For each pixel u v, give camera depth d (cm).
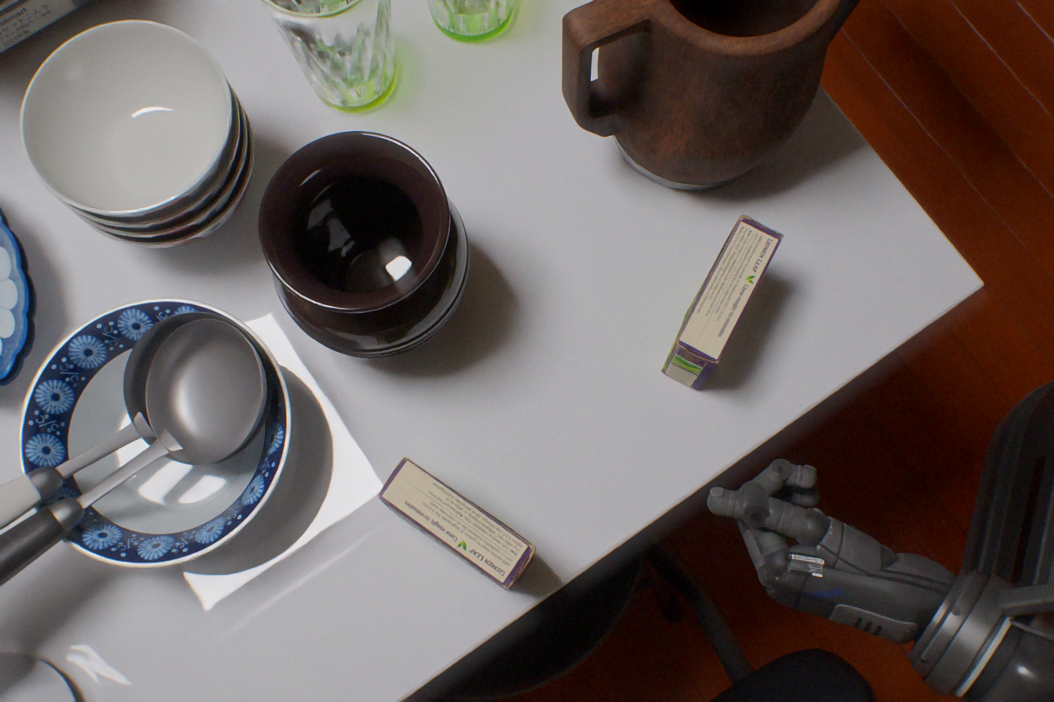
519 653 86.0
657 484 63.6
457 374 65.2
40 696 56.7
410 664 61.2
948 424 134.9
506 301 66.3
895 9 148.7
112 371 61.3
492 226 67.5
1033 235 140.8
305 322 57.0
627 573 88.2
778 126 59.1
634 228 67.4
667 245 67.1
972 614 50.2
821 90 69.5
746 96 55.0
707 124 57.7
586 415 64.6
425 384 65.1
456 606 62.0
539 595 62.1
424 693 87.3
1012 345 137.3
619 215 67.6
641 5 52.0
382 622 61.8
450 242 56.9
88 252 67.3
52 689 58.2
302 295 52.6
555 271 66.7
